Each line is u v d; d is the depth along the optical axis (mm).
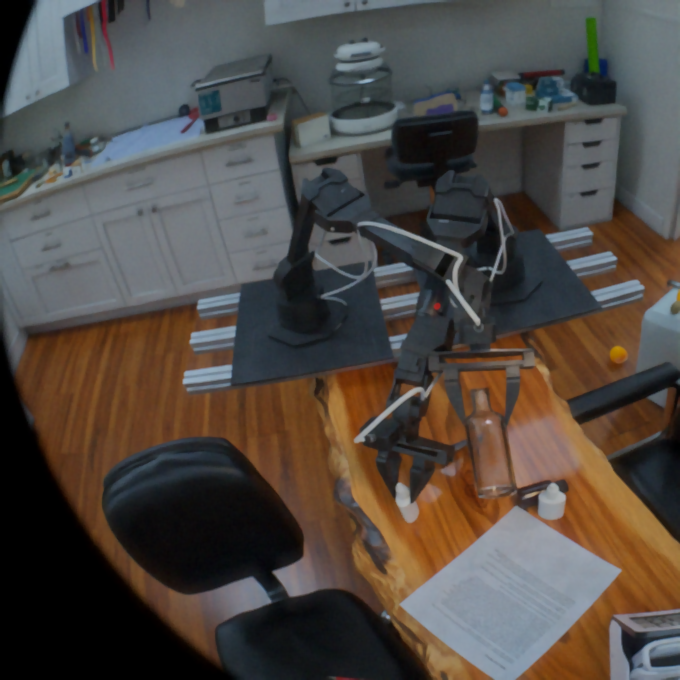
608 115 2769
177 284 2100
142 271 1976
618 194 3399
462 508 751
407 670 647
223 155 1967
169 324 2090
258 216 2176
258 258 2267
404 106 2514
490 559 664
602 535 709
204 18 2102
